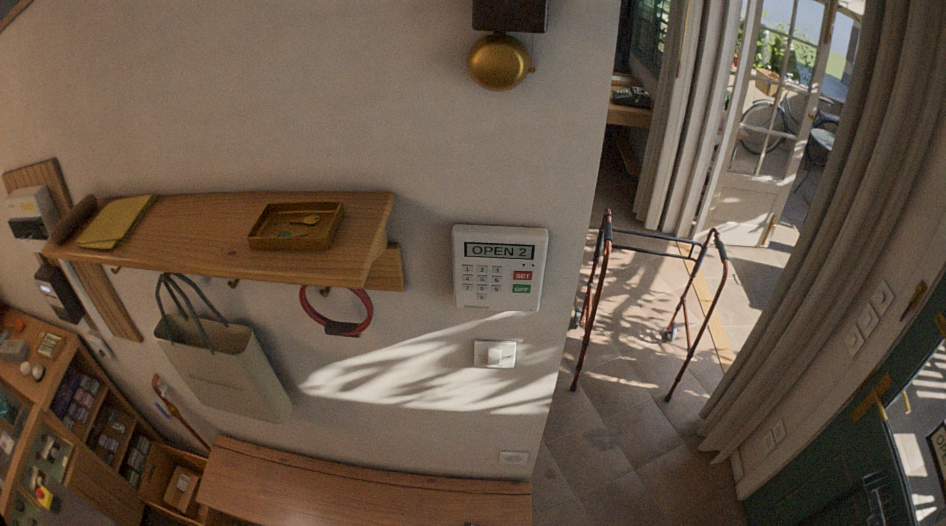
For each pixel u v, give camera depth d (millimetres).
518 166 656
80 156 616
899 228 888
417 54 548
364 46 538
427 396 1054
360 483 1310
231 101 579
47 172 612
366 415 1141
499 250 717
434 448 1247
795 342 1301
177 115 586
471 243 710
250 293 853
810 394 1298
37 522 529
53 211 676
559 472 1818
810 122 2409
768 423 1558
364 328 799
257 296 858
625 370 2268
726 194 2853
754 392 1494
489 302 794
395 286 791
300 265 548
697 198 2958
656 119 2851
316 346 952
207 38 505
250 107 589
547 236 706
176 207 651
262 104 587
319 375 1029
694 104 2562
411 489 1313
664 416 2037
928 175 738
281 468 1307
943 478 523
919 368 753
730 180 2774
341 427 1205
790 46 2099
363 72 563
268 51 532
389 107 599
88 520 661
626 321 2539
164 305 909
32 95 488
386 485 1316
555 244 746
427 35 531
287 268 542
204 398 978
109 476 1100
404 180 676
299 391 1091
